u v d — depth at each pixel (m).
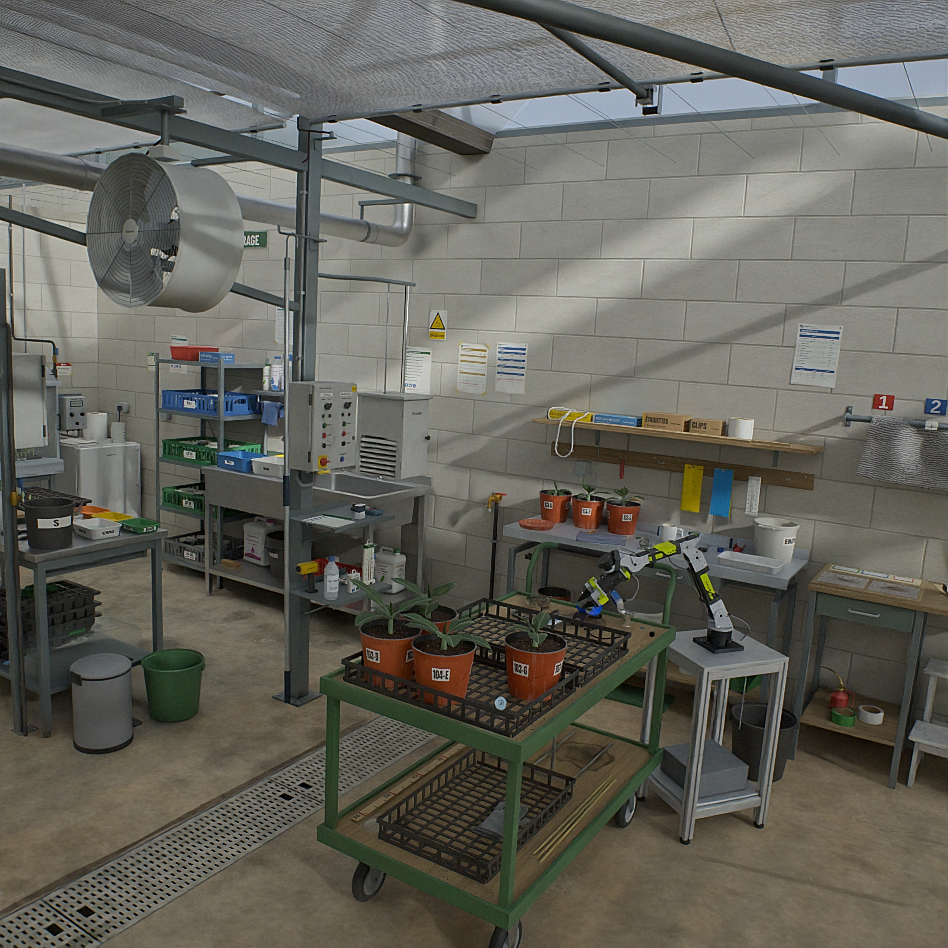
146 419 6.851
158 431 6.126
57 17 2.594
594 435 4.736
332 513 4.116
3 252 6.311
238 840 3.023
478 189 4.955
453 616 2.742
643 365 4.535
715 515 4.416
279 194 5.800
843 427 4.027
